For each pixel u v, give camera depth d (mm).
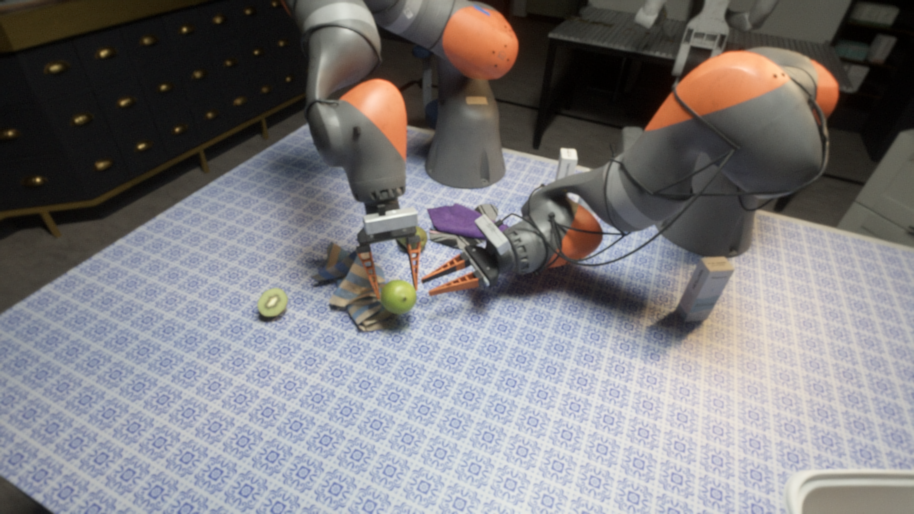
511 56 1115
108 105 2387
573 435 770
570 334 935
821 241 1205
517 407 806
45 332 887
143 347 870
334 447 739
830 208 3032
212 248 1092
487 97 1263
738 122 630
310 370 847
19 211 2378
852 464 746
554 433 772
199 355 862
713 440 772
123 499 666
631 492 703
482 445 752
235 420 767
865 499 621
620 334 940
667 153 717
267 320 933
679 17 3353
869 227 2339
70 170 2337
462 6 1041
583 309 989
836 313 1007
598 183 822
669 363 889
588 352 903
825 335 957
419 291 1011
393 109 793
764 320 984
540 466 729
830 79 890
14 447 715
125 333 893
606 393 834
